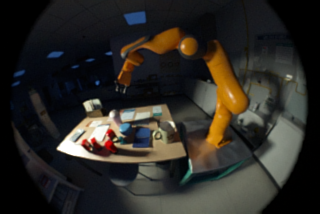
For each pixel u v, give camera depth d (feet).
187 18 4.756
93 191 1.489
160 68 9.437
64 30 2.161
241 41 2.586
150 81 8.099
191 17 4.516
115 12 3.143
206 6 2.752
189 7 3.251
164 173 2.540
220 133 1.211
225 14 2.560
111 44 7.315
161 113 2.518
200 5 2.808
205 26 4.231
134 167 1.746
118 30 5.807
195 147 1.388
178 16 4.575
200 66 7.966
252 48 2.094
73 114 7.907
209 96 5.070
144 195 1.748
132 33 7.101
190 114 6.278
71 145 1.244
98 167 2.563
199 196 1.489
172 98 9.850
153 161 1.145
